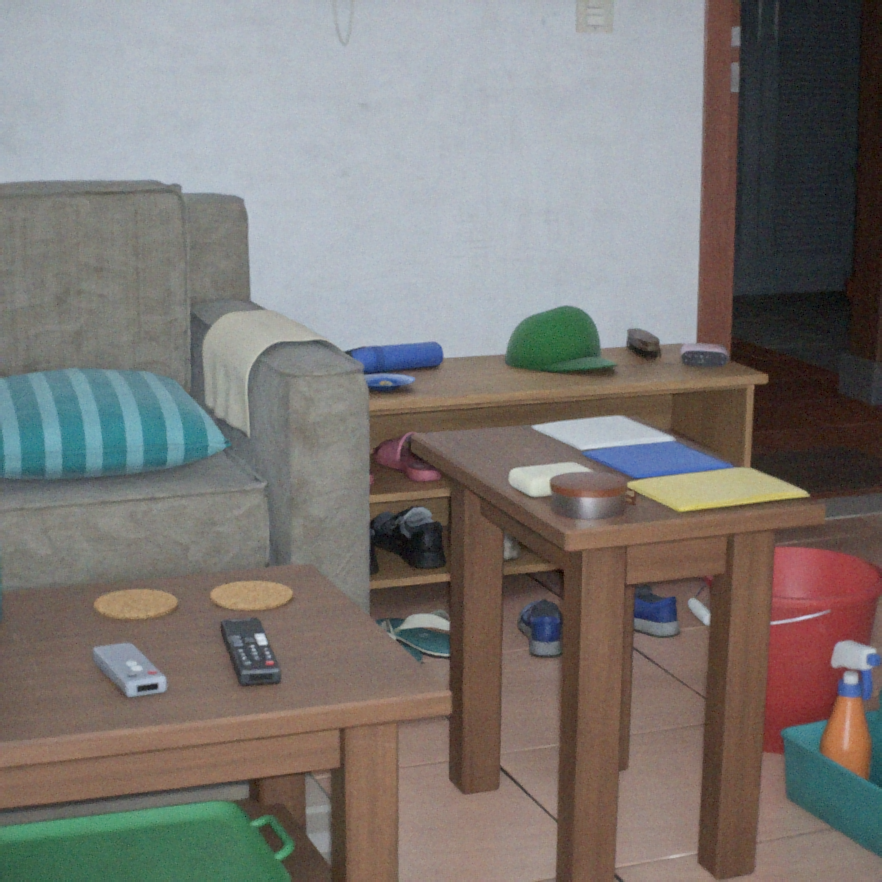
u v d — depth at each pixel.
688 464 2.610
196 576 2.445
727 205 4.060
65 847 2.301
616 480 2.400
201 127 3.644
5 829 2.311
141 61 3.576
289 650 2.178
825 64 7.319
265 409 2.979
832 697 2.970
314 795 2.826
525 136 3.879
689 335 4.107
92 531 2.819
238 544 2.912
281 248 3.751
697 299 4.092
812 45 7.294
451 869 2.602
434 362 3.797
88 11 3.520
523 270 3.940
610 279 4.013
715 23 3.960
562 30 3.858
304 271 3.778
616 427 2.823
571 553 2.416
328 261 3.791
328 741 2.091
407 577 3.641
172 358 3.307
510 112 3.857
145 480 2.924
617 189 3.975
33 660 2.132
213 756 2.048
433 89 3.790
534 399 3.612
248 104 3.666
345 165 3.760
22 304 3.191
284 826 2.385
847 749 2.720
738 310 7.108
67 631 2.231
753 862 2.576
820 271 7.501
